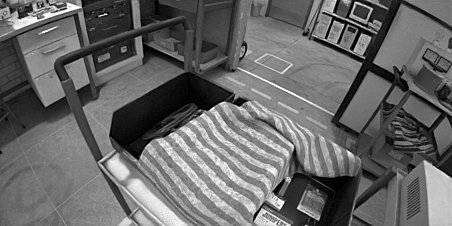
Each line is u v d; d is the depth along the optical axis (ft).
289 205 1.925
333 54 10.797
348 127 5.938
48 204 3.209
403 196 1.469
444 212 1.049
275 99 6.654
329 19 10.587
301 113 6.326
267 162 1.639
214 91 2.375
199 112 2.444
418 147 3.624
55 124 4.620
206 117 1.872
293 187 2.079
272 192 1.956
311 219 1.837
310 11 12.288
